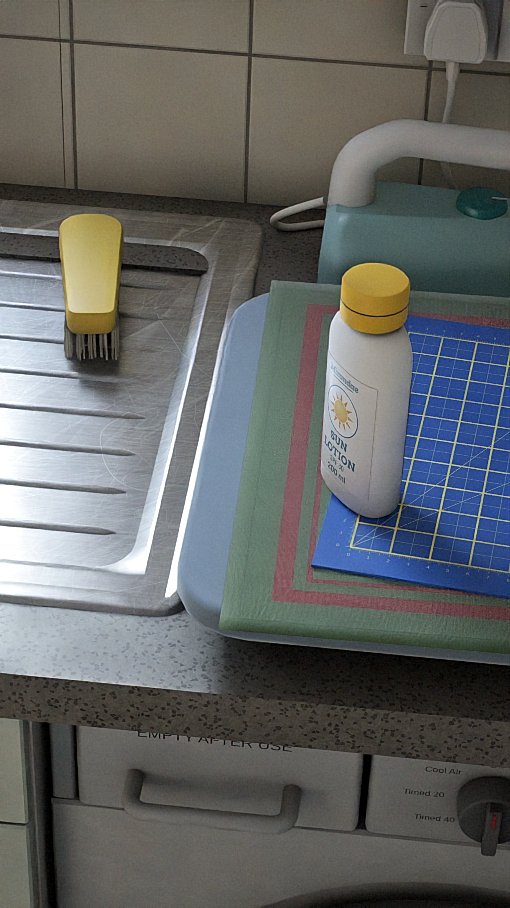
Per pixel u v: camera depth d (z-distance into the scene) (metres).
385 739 1.187
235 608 1.163
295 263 1.584
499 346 1.398
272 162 1.636
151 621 1.229
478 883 1.361
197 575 1.187
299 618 1.158
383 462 1.202
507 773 1.285
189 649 1.209
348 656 1.209
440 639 1.147
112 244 1.507
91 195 1.663
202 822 1.289
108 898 1.414
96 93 1.614
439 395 1.346
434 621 1.160
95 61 1.596
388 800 1.313
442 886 1.379
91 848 1.382
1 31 1.588
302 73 1.582
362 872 1.367
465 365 1.377
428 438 1.305
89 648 1.207
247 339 1.400
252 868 1.377
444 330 1.412
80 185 1.669
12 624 1.222
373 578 1.190
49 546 1.291
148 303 1.536
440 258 1.501
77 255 1.492
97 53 1.591
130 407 1.422
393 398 1.172
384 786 1.305
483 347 1.396
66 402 1.424
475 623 1.160
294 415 1.325
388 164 1.625
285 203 1.659
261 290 1.549
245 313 1.428
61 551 1.287
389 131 1.478
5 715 1.210
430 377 1.363
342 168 1.497
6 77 1.613
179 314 1.524
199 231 1.616
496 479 1.271
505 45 1.511
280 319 1.422
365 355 1.161
